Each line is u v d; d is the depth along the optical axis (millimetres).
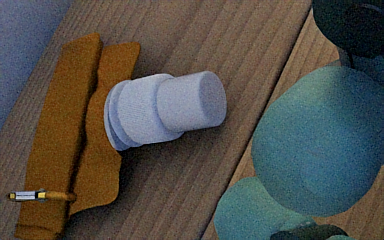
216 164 185
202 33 222
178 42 229
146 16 253
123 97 189
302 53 185
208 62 212
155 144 208
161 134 185
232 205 112
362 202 145
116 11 272
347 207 67
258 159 70
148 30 246
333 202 65
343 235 96
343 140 62
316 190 64
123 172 211
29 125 273
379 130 67
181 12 238
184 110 175
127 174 209
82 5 299
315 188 64
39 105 276
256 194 111
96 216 209
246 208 109
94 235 204
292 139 65
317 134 63
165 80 186
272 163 67
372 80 76
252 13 210
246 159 178
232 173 182
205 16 226
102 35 269
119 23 265
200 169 188
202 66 213
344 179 62
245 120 186
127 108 186
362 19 65
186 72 217
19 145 270
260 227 104
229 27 214
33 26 312
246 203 110
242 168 177
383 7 61
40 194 201
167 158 200
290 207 70
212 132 193
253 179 117
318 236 98
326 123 63
